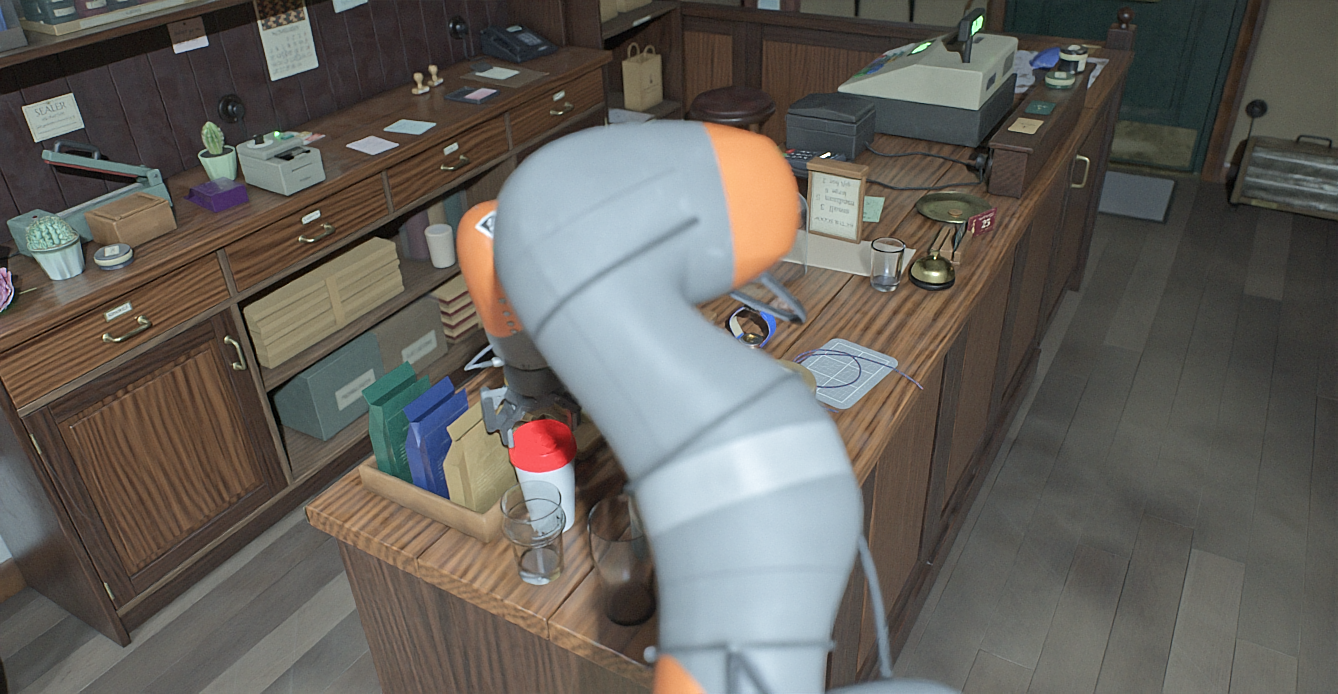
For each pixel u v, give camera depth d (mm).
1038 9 4499
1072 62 2537
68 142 2190
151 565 2365
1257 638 2242
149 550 2352
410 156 2736
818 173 2018
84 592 2298
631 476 612
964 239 1977
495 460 1339
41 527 2225
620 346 587
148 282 2173
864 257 1991
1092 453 2828
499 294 994
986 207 2151
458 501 1340
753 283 1917
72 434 2116
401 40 3167
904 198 2231
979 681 2173
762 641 526
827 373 1635
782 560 543
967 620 2322
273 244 2439
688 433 572
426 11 3229
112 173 2294
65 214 2221
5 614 2467
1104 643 2248
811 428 584
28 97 2242
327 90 2963
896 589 2097
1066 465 2787
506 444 1239
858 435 1493
